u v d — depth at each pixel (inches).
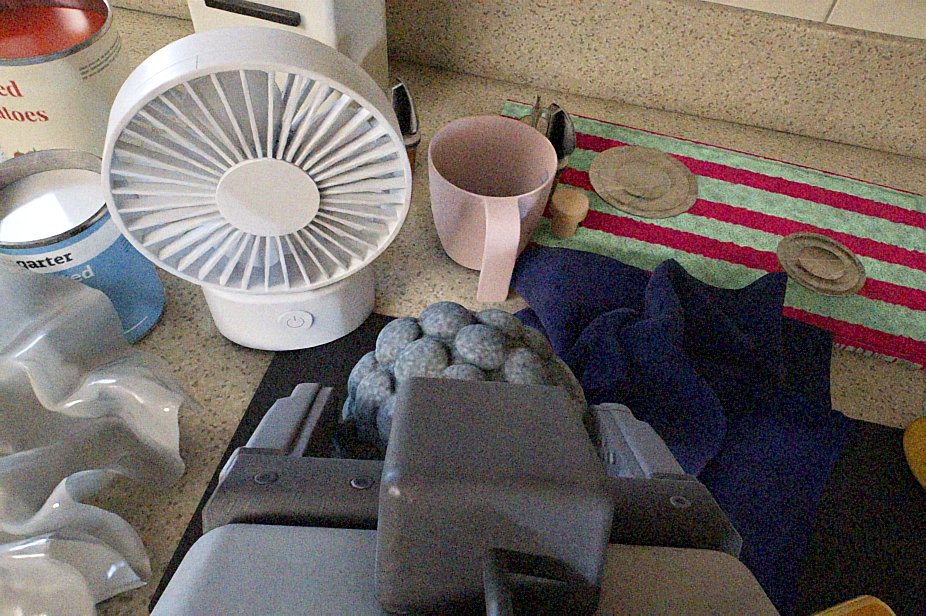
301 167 11.98
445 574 3.38
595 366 13.54
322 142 11.91
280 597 3.52
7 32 17.40
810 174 22.45
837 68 22.03
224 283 13.75
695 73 23.23
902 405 16.73
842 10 21.19
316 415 6.29
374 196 13.06
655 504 4.77
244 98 11.28
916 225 21.14
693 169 22.15
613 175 21.54
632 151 22.42
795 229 20.55
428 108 23.58
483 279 16.66
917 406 16.75
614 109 24.42
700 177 21.90
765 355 15.27
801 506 14.45
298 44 10.88
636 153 22.40
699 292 15.45
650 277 16.77
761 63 22.47
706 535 4.46
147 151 11.15
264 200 12.20
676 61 23.05
